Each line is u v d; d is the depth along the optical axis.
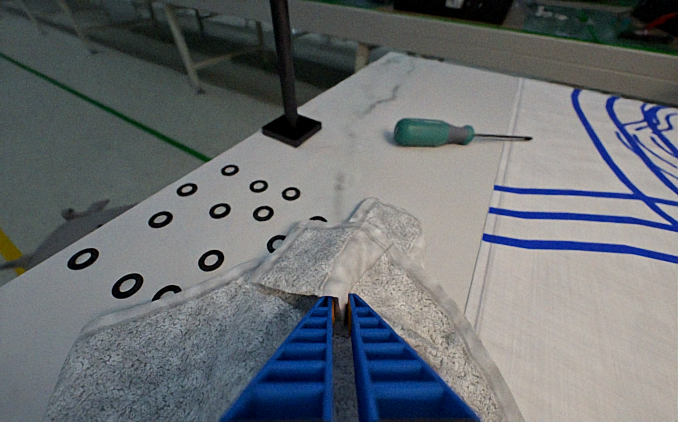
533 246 0.219
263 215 0.233
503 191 0.268
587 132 0.367
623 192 0.275
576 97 0.459
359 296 0.153
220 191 0.253
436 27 1.008
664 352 0.163
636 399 0.145
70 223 0.585
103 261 0.194
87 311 0.168
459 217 0.241
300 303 0.162
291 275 0.153
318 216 0.233
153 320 0.155
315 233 0.190
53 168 1.477
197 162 1.568
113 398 0.119
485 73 0.536
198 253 0.202
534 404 0.142
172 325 0.155
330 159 0.299
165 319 0.157
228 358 0.131
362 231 0.172
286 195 0.250
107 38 3.368
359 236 0.168
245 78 2.562
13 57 2.735
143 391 0.125
